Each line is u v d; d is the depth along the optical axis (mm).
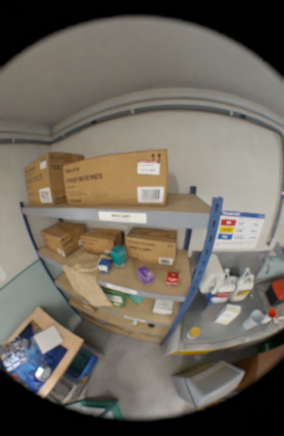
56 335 448
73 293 807
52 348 329
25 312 498
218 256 729
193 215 303
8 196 511
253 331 268
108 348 833
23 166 592
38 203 583
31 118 452
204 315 594
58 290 932
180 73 276
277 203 443
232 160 500
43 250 776
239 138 428
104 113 604
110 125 632
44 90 254
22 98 207
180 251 759
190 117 485
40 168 476
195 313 633
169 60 191
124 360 683
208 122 462
